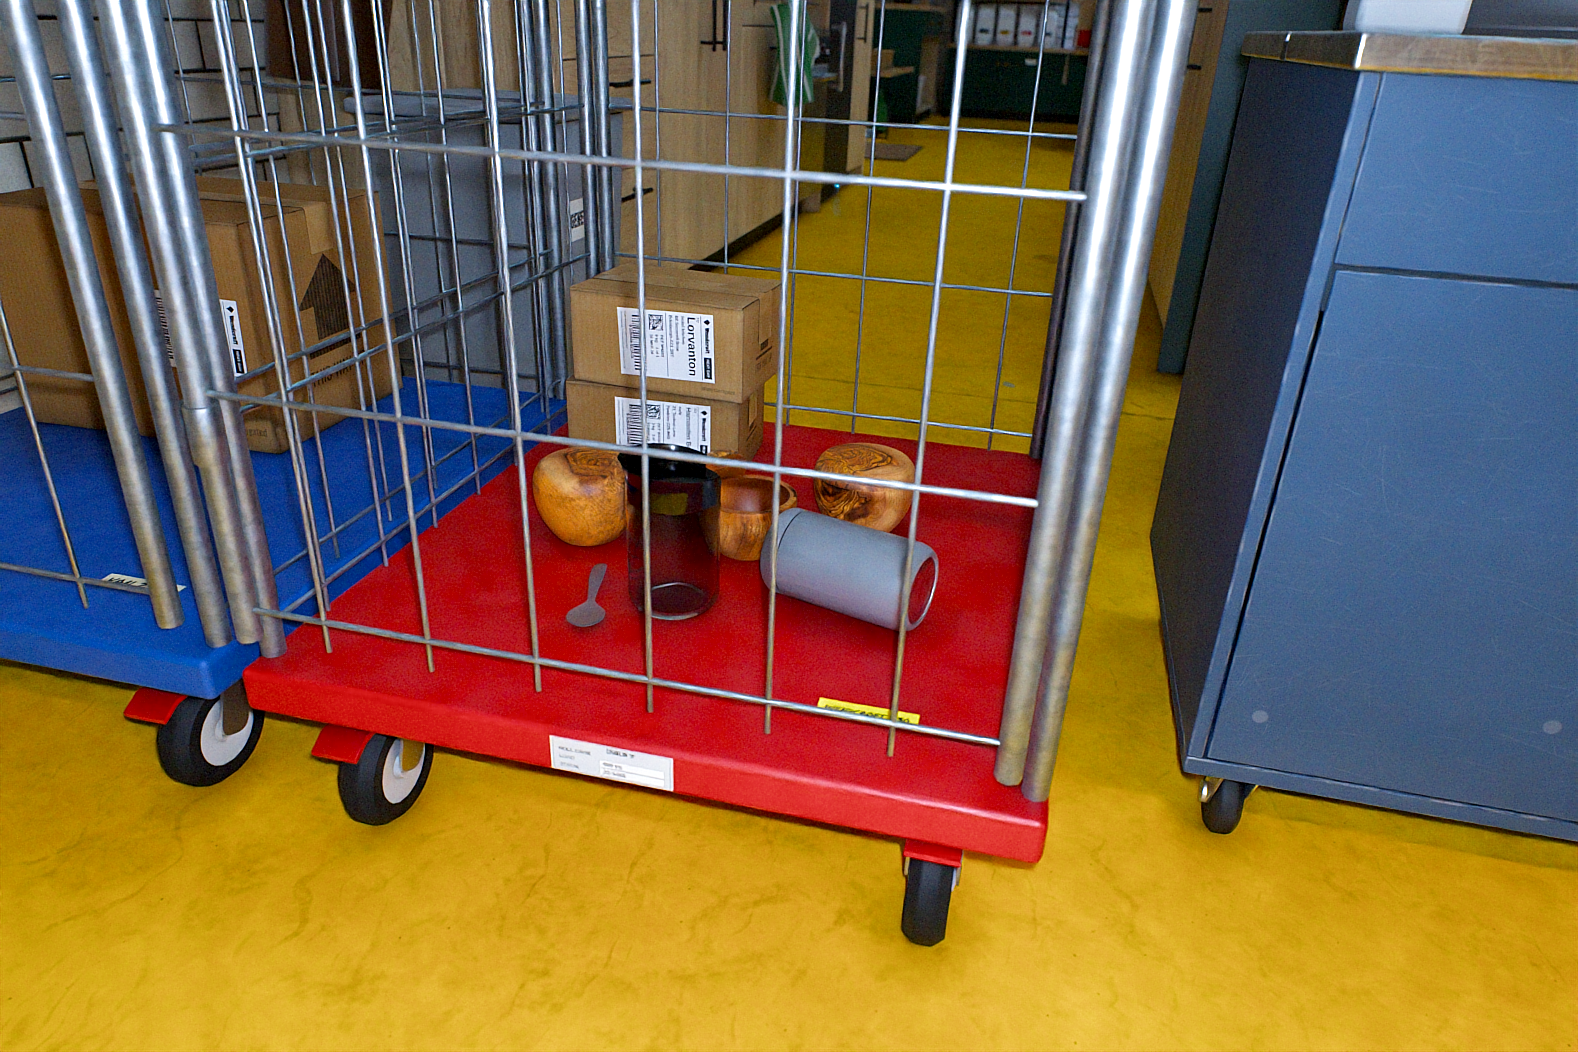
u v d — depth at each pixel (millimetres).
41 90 756
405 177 1779
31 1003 861
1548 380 796
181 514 918
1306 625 922
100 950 911
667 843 1057
